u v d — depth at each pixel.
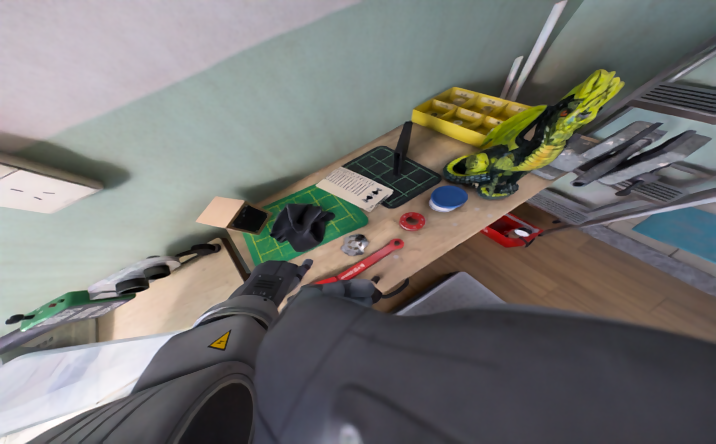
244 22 0.189
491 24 0.360
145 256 0.390
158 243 0.378
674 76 0.427
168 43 0.175
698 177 0.534
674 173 0.561
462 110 0.418
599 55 0.494
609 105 0.549
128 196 0.271
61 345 0.362
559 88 0.596
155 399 0.067
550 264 0.890
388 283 0.296
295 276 0.230
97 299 0.273
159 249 0.394
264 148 0.324
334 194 0.392
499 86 0.584
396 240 0.310
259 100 0.256
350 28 0.242
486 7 0.323
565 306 0.805
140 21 0.157
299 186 0.433
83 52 0.155
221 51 0.198
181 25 0.170
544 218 0.998
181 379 0.077
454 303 0.734
